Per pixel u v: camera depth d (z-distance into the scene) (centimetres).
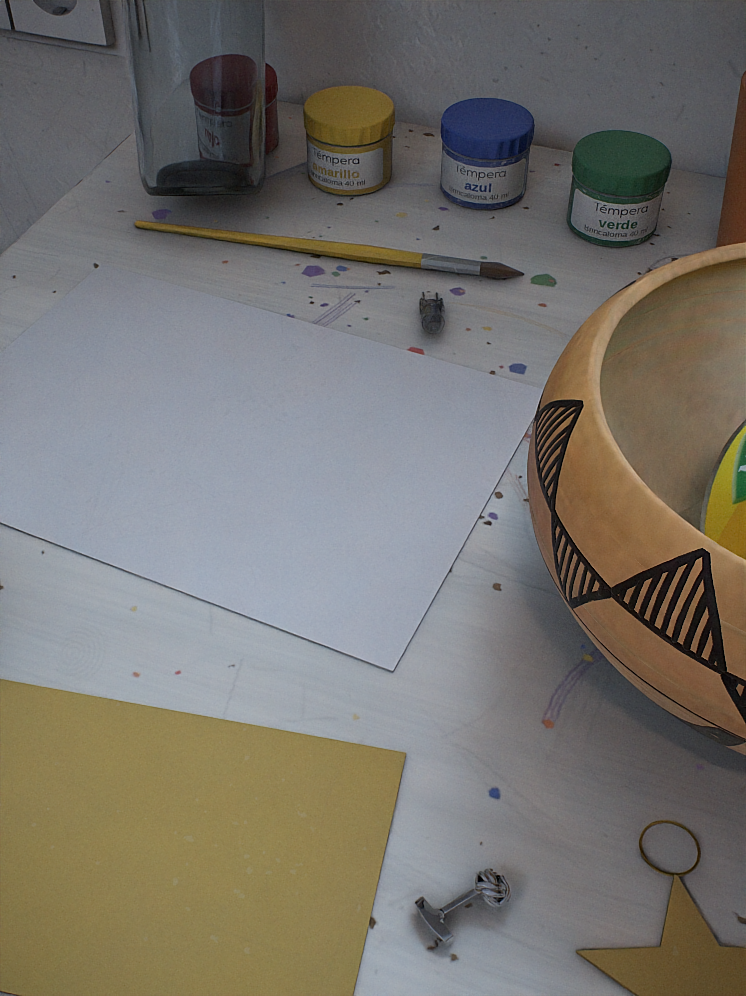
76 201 62.6
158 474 47.1
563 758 37.7
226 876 34.6
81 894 34.2
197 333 54.0
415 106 70.0
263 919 33.7
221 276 57.5
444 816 36.2
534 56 65.3
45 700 39.1
